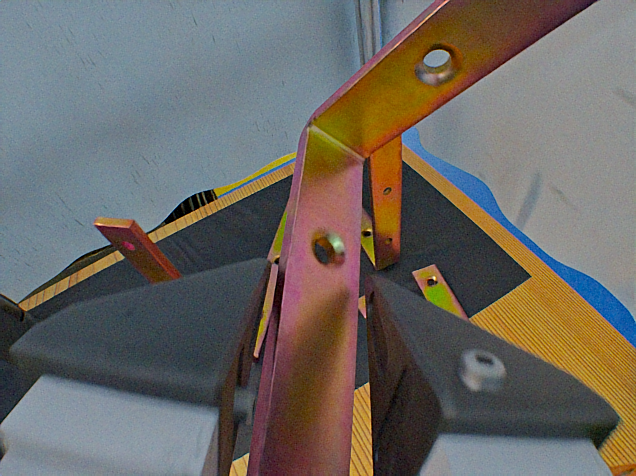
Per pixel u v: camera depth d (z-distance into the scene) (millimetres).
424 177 426
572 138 252
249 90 412
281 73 405
